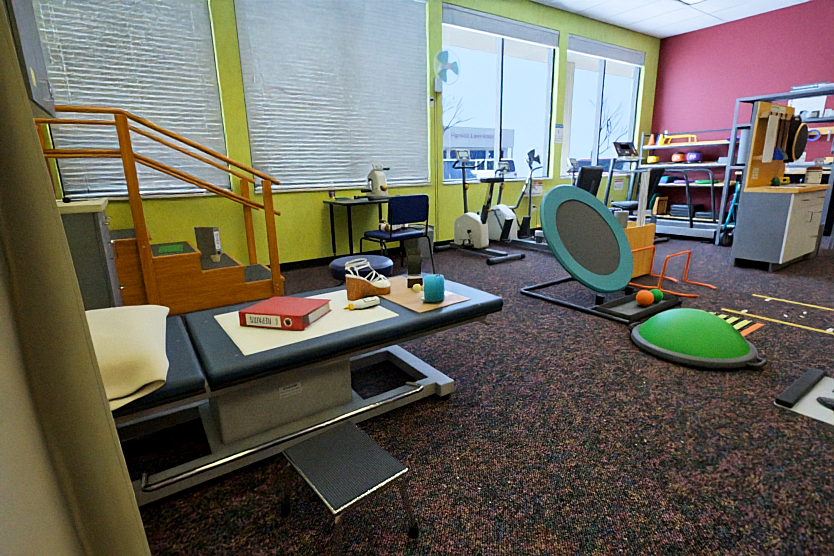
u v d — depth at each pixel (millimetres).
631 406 1864
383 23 4687
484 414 1829
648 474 1453
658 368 2206
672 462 1509
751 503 1319
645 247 3935
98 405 469
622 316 2854
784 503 1317
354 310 1817
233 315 1789
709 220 7066
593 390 2004
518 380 2114
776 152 4120
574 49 6476
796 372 2131
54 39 3229
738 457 1527
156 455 1610
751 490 1372
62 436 508
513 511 1310
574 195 3500
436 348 2514
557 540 1204
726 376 2107
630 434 1671
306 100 4377
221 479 1475
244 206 4089
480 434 1692
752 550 1160
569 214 3375
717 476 1436
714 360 2165
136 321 1407
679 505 1318
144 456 1606
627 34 7124
